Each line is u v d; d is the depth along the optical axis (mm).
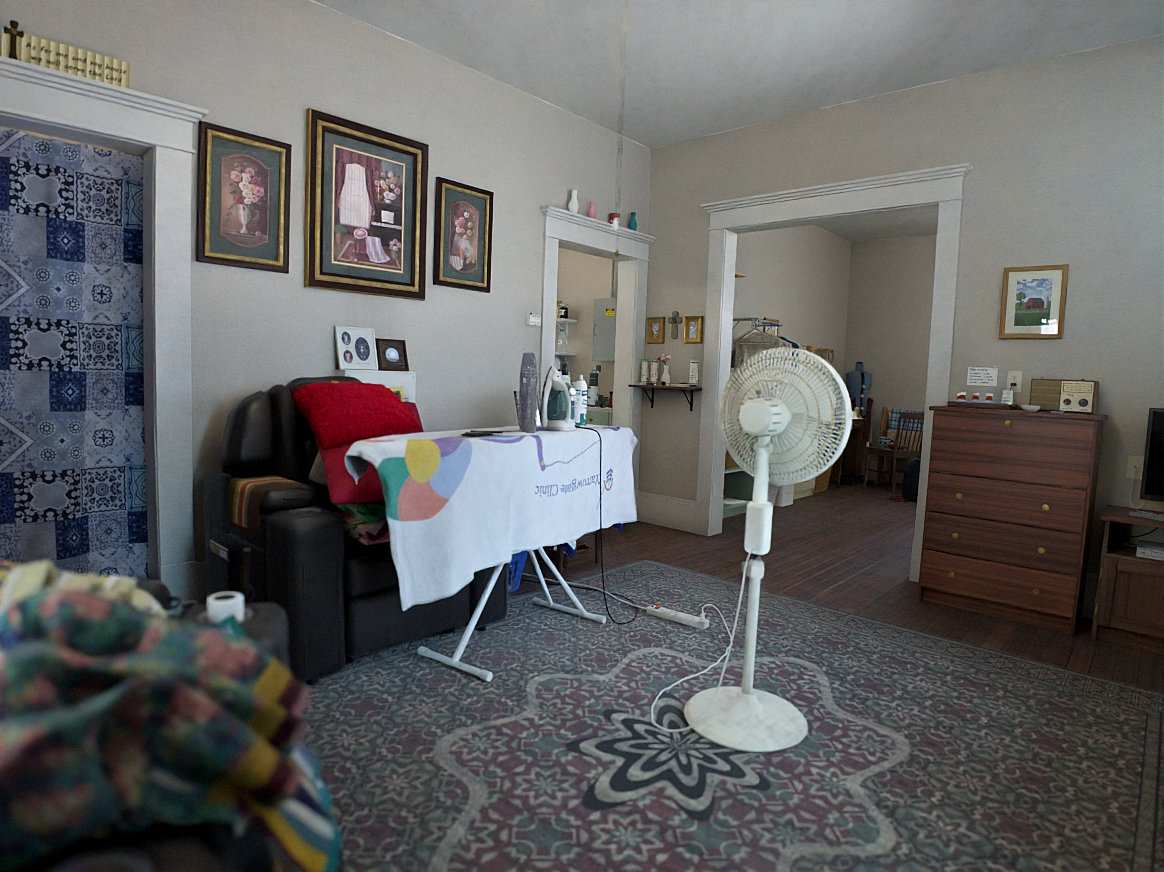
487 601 2807
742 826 1658
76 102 2429
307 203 3132
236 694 809
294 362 3188
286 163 3041
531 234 4236
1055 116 3287
